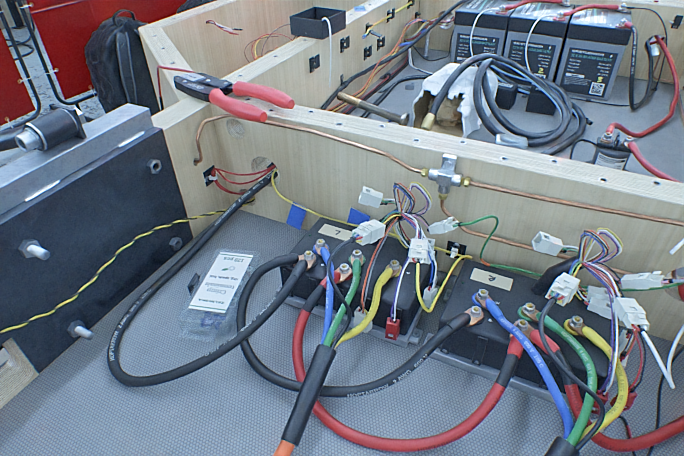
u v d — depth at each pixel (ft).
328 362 1.529
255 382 1.665
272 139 2.098
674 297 1.665
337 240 1.968
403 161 1.851
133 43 7.155
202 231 2.357
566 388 1.410
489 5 3.781
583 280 1.791
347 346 1.785
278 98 2.001
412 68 4.162
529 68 3.671
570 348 1.514
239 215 2.459
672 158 2.864
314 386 1.476
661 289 1.663
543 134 3.026
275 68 2.549
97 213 1.731
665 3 3.592
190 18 3.420
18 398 1.618
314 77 2.964
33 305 1.586
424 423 1.533
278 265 1.811
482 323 1.604
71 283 1.706
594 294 1.636
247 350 1.694
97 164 1.690
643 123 3.252
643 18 3.662
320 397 1.615
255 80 2.416
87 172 1.646
